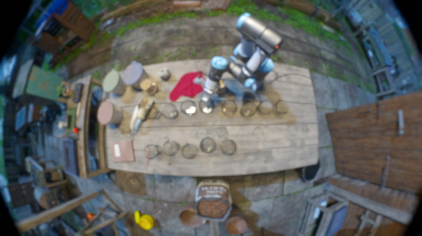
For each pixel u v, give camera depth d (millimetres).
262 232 1282
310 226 1228
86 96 915
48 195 771
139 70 625
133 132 720
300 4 1586
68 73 1603
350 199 820
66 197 1253
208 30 1607
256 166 706
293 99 733
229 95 734
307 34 1633
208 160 709
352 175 1052
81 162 857
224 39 1592
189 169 705
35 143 1468
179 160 709
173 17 1604
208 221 1417
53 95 747
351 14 1292
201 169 705
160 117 726
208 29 1609
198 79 572
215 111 728
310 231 1217
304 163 704
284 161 707
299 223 1392
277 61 1570
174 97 731
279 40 313
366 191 633
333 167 1456
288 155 709
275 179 1456
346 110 1052
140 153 711
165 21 1635
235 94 734
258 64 430
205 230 1404
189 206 1264
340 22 1741
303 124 725
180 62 750
